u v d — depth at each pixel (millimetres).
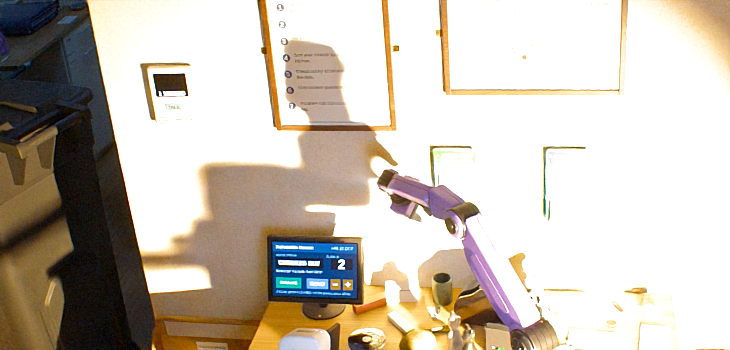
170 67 2561
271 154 2660
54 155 3216
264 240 2799
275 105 2568
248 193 2732
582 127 2470
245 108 2605
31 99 3208
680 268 2616
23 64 4375
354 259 2588
